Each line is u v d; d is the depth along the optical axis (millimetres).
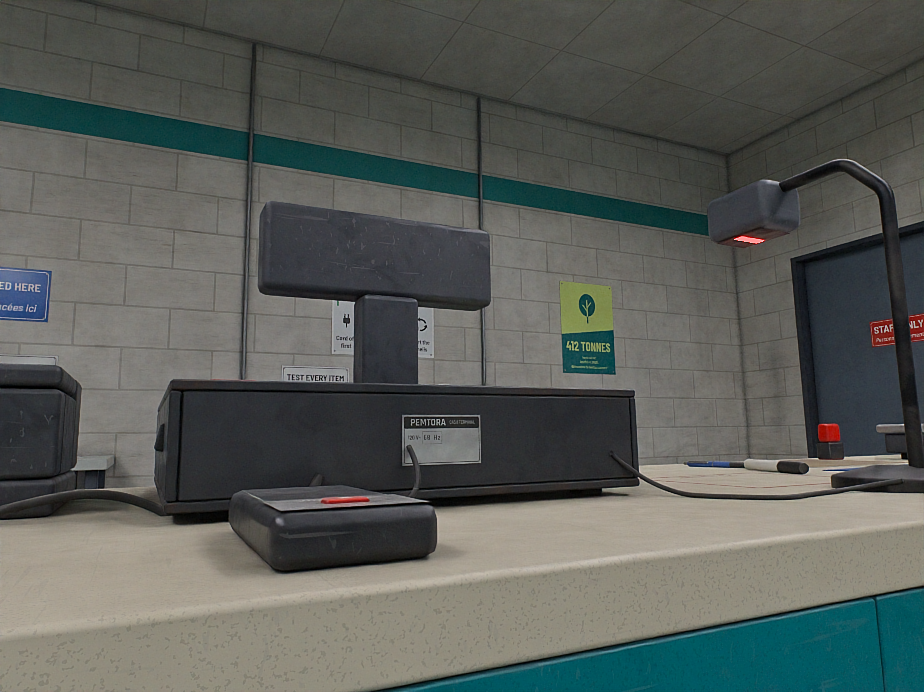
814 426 4373
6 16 3063
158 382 3133
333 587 253
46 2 3146
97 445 2987
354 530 292
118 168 3185
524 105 4293
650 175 4735
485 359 3906
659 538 359
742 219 790
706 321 4781
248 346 3339
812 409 4387
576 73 3923
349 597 251
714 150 5023
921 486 590
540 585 287
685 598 321
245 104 3503
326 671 243
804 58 3804
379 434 513
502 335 4007
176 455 448
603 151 4569
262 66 3573
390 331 657
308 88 3673
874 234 4036
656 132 4708
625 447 617
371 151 3790
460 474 539
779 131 4691
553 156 4370
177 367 3179
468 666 267
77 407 654
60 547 361
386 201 3788
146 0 3213
